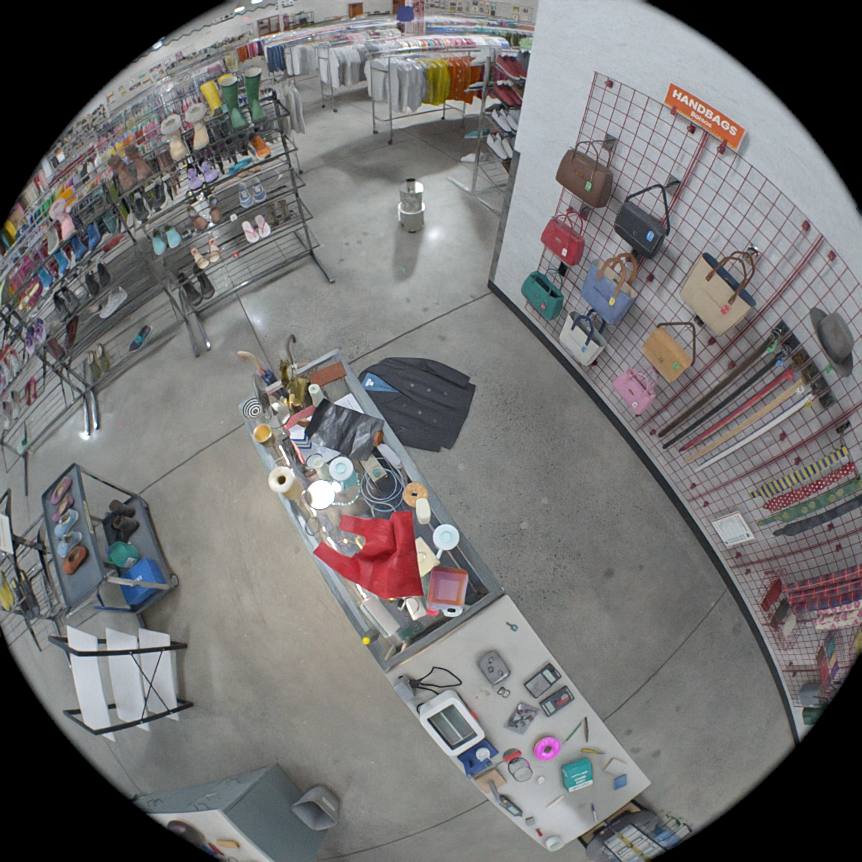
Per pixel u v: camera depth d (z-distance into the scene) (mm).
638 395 1979
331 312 2932
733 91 633
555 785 983
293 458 1848
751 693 1740
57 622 1735
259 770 1487
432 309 2967
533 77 1391
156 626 1908
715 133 855
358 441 1462
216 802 995
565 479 2442
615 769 985
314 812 1381
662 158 1191
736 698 1746
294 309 2943
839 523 1091
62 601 1827
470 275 3141
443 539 1200
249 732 1693
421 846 1386
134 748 1429
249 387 2641
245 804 1047
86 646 1066
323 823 1289
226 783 1283
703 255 1224
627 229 1443
